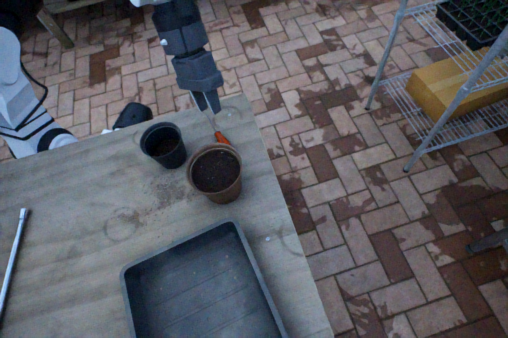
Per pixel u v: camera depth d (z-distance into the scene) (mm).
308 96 1792
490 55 847
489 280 1231
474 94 1297
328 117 1703
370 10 2121
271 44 2044
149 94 1919
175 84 1946
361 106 1718
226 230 586
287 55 1976
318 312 521
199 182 577
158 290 561
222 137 692
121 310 552
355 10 2139
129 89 1957
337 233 1379
